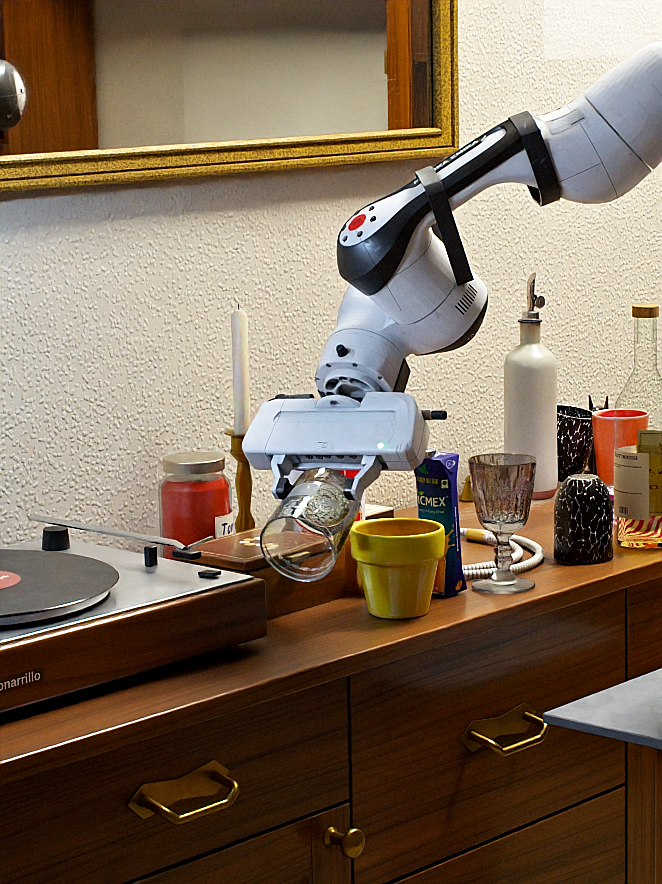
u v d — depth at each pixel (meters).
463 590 2.626
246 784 2.300
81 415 2.683
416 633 2.457
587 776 2.731
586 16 3.309
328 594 2.600
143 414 2.755
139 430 2.752
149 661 2.284
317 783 2.378
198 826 2.256
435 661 2.499
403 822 2.487
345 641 2.430
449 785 2.539
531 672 2.629
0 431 2.597
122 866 2.186
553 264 3.312
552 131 2.373
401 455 2.369
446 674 2.516
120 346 2.716
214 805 2.219
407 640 2.441
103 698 2.239
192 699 2.229
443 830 2.540
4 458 2.605
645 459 2.794
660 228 3.498
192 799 2.246
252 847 2.316
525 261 3.264
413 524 2.574
